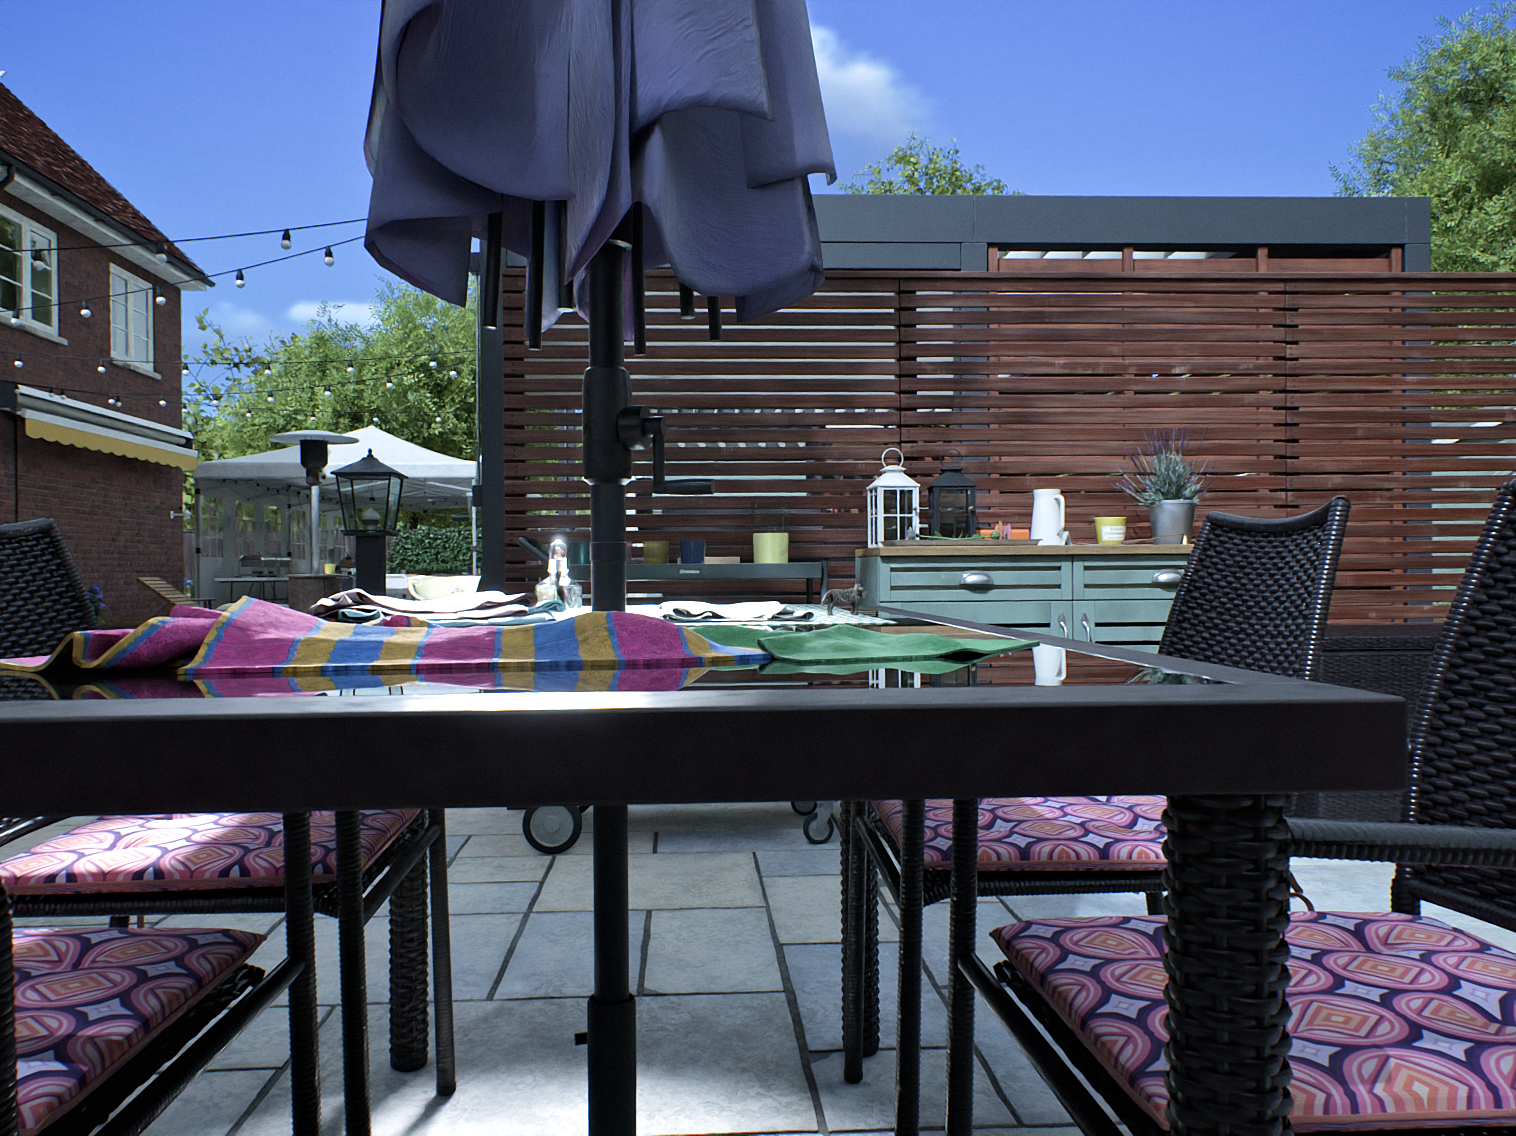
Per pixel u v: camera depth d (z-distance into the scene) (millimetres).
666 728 551
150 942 1069
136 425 14676
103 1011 901
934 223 5407
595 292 1270
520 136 1192
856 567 3931
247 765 541
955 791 558
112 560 14345
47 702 597
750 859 3278
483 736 547
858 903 1846
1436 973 949
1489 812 1111
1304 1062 793
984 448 4051
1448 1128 796
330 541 23971
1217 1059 612
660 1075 1883
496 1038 2038
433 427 30423
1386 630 3622
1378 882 3005
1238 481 4098
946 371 4043
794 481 4018
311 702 585
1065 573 3508
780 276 1229
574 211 1122
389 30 1107
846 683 1955
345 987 1298
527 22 1194
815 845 3439
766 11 1230
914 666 1120
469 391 30630
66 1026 871
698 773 552
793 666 1114
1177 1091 636
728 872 3138
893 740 557
